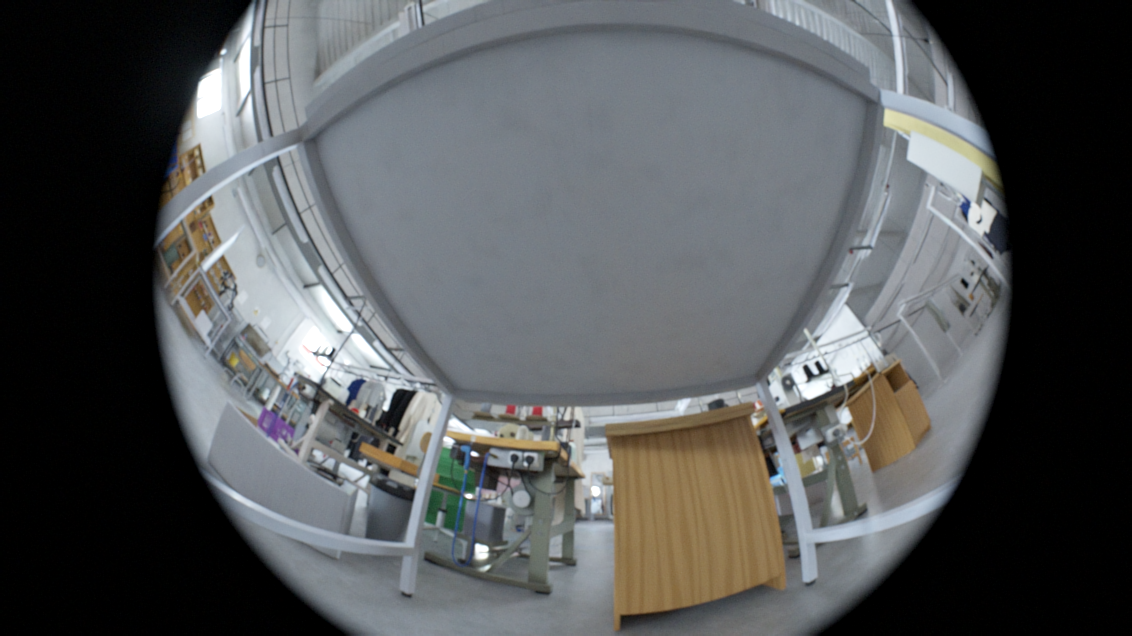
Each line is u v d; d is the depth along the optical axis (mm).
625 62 262
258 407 1352
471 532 748
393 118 292
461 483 1668
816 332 4049
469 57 250
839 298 3308
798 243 425
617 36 238
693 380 764
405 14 1081
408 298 549
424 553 545
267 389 2061
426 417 2574
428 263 480
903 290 5733
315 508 230
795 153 311
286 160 2967
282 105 2194
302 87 2612
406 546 315
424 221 418
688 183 371
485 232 435
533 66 267
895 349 5974
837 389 818
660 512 533
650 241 441
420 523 418
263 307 2586
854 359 3035
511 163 358
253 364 1790
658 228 424
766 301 532
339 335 5061
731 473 579
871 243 2475
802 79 225
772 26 175
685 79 269
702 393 761
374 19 2610
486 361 703
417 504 463
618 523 525
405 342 616
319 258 3033
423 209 402
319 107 231
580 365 694
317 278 3679
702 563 352
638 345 631
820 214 376
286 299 3347
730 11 179
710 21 185
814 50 165
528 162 358
